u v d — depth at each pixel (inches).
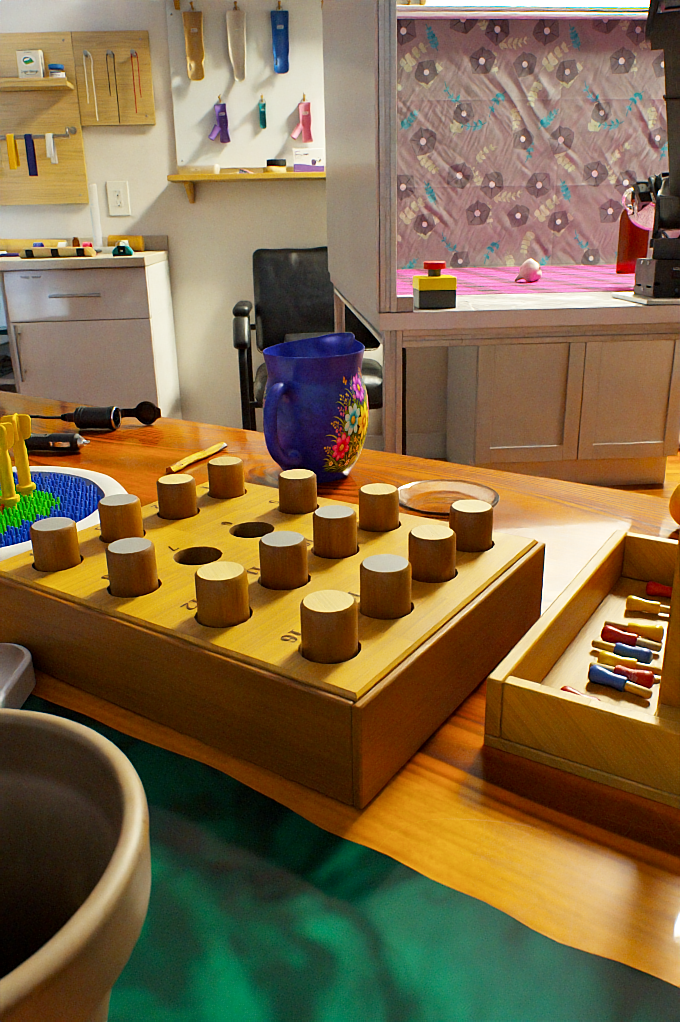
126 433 37.94
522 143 100.03
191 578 17.03
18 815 9.26
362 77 56.72
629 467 124.15
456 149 99.68
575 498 27.87
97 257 105.19
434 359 136.02
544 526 25.40
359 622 15.01
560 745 14.01
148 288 108.05
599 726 13.49
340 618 13.46
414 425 139.57
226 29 117.26
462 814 13.17
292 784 13.97
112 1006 10.00
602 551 19.77
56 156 118.26
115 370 110.80
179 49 117.71
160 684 15.23
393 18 49.38
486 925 11.07
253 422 134.14
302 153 119.21
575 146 100.61
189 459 32.63
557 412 117.45
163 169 123.55
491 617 16.62
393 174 52.36
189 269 128.65
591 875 11.87
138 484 30.40
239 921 11.22
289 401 28.45
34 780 9.25
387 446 58.80
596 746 13.63
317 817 13.18
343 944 10.83
